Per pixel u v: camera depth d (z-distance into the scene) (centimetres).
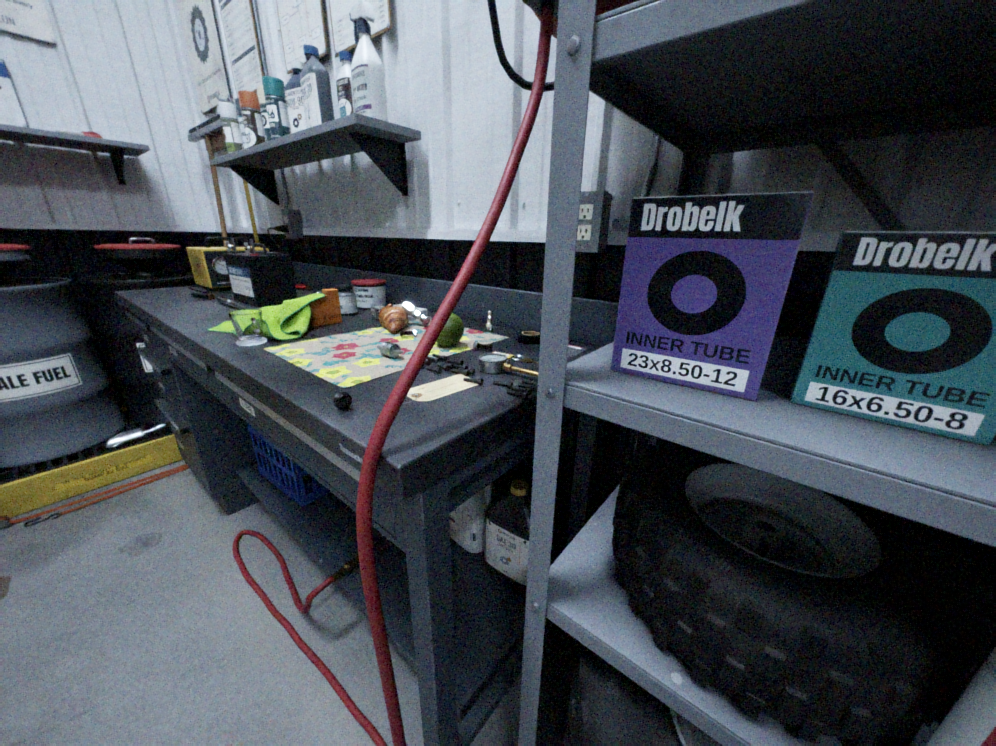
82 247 188.0
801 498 56.8
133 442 180.3
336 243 149.8
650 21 28.1
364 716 88.3
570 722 53.7
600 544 63.5
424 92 101.9
